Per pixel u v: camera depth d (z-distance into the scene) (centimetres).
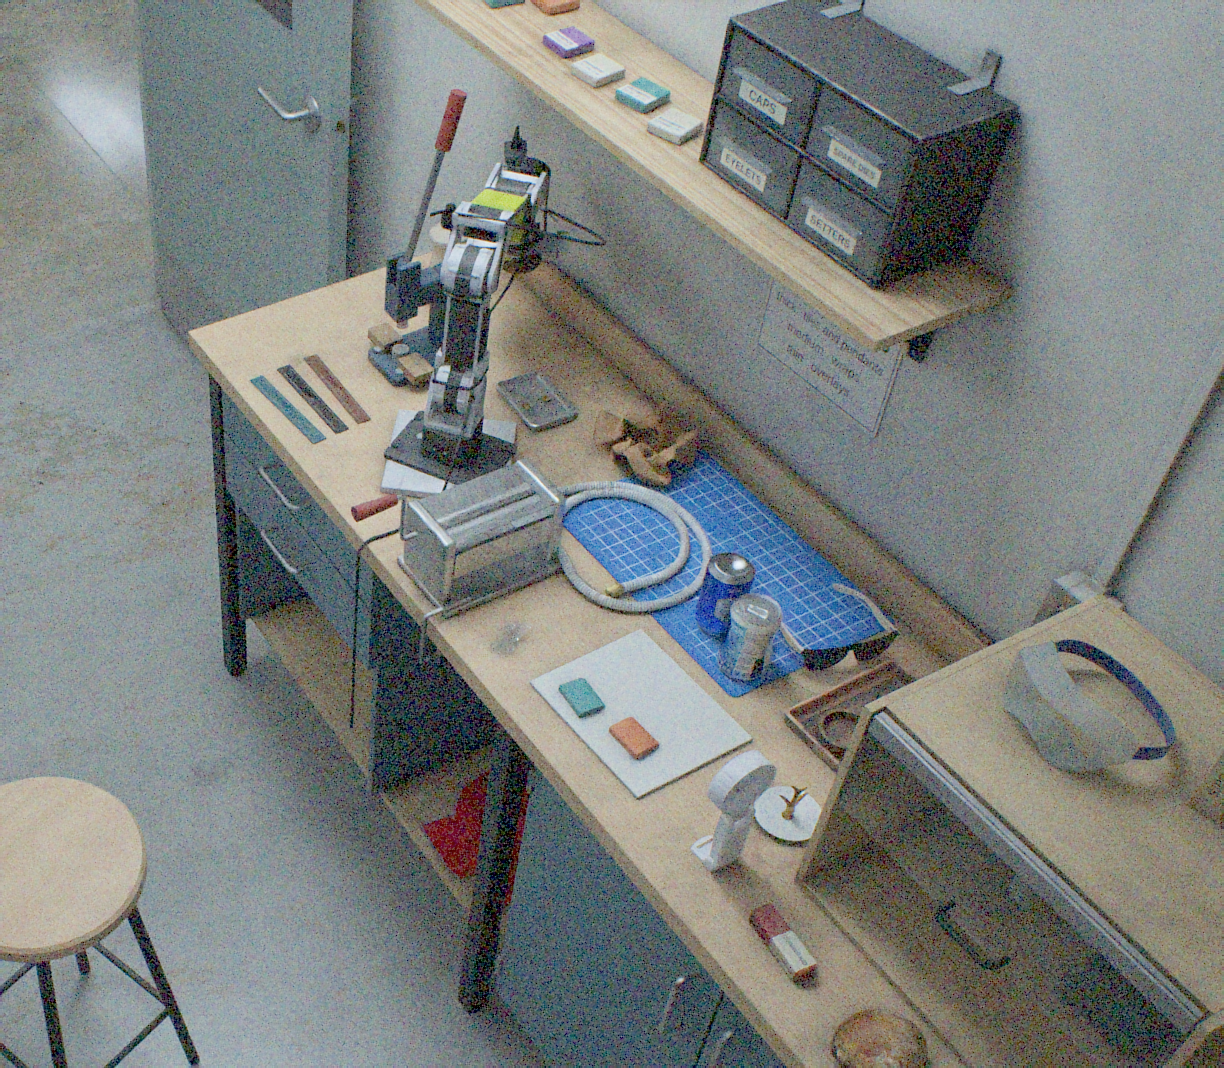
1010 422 203.3
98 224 466.2
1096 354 188.2
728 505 248.4
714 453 256.7
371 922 303.4
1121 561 194.8
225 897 307.5
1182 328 177.0
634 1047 230.9
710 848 204.6
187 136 372.8
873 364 220.7
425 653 275.7
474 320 236.3
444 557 225.5
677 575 238.0
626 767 213.0
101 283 446.2
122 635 354.7
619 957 224.4
